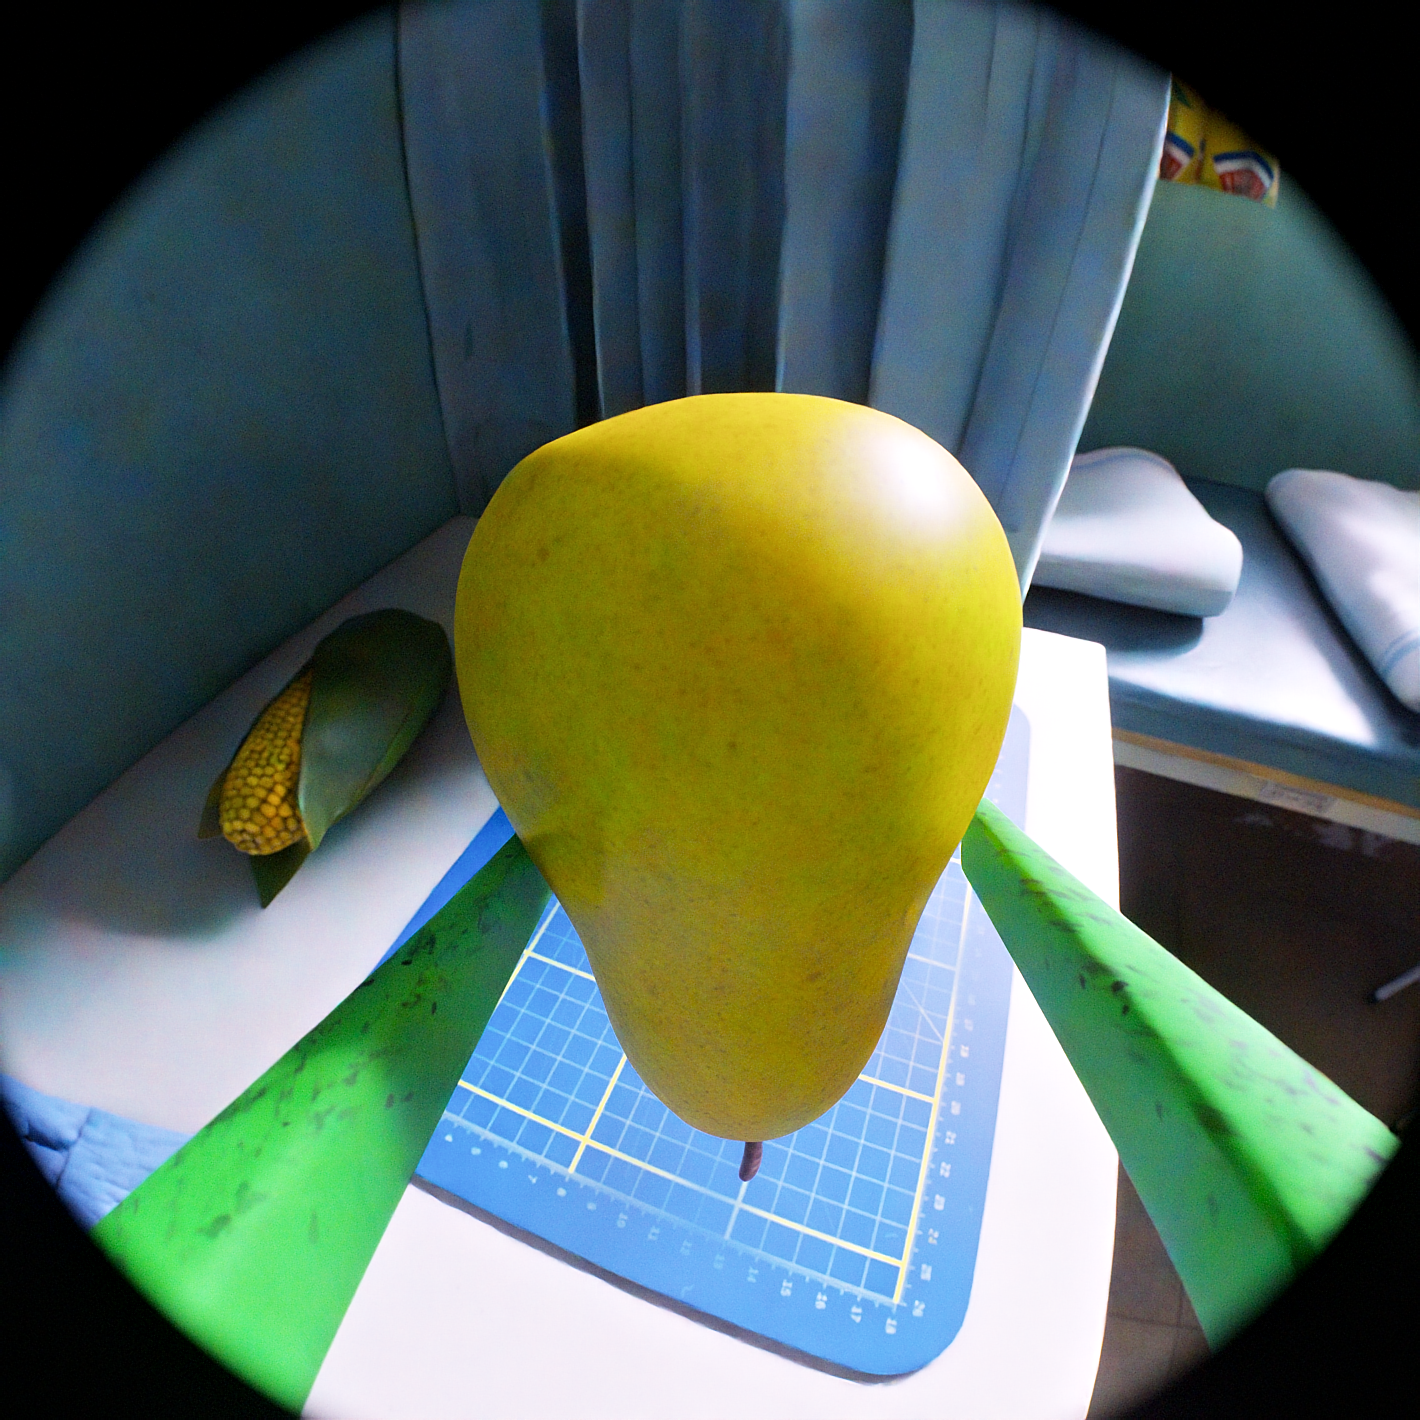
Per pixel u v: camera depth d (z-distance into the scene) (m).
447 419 0.477
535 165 0.361
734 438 0.057
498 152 0.389
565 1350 0.167
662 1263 0.182
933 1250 0.184
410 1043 0.057
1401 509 0.717
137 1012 0.231
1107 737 0.345
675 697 0.055
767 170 0.378
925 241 0.329
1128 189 0.270
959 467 0.068
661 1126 0.210
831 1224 0.190
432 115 0.379
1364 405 0.854
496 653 0.063
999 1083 0.219
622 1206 0.193
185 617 0.338
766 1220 0.191
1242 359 0.894
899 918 0.073
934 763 0.062
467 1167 0.200
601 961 0.079
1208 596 0.636
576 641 0.057
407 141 0.362
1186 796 1.403
